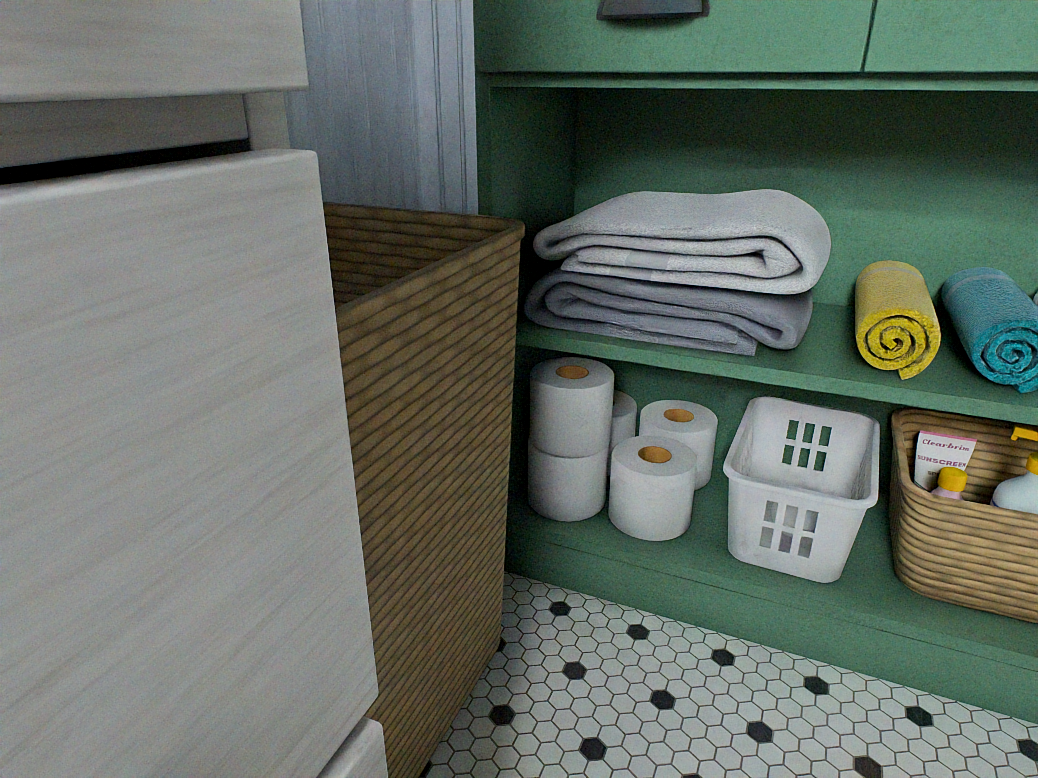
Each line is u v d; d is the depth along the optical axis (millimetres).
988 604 787
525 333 854
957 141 831
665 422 1015
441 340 556
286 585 241
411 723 654
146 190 167
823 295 955
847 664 835
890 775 713
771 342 766
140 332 172
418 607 617
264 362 214
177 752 207
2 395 145
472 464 665
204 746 217
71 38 146
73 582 167
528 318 900
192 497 196
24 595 156
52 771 170
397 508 544
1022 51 545
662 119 953
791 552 843
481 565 742
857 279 873
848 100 859
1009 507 771
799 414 1006
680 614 906
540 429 925
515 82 731
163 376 181
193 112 199
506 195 826
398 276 758
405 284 484
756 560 870
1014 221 838
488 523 736
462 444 634
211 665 214
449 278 547
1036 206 824
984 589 780
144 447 179
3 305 142
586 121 994
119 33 155
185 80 172
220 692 220
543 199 934
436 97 1109
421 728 679
